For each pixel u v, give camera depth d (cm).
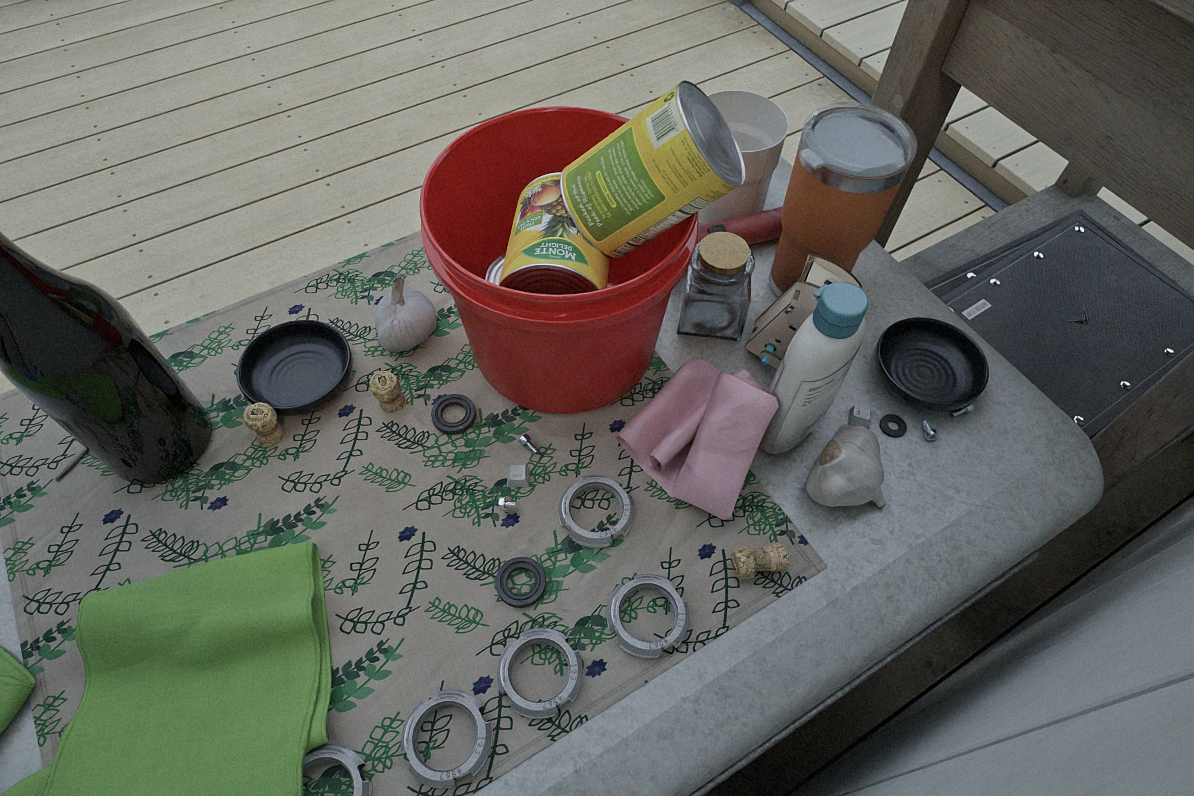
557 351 54.3
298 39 194.5
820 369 52.0
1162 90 60.1
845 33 185.8
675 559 57.3
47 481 60.2
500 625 54.4
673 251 50.4
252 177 165.2
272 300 70.8
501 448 62.4
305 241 154.8
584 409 62.9
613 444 62.8
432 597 55.4
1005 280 116.1
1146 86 60.9
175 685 51.2
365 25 198.0
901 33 75.3
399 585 55.9
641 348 59.1
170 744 48.7
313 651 52.6
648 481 60.9
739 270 63.4
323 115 177.3
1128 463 73.9
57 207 159.3
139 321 142.8
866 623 55.4
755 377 66.8
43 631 53.7
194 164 167.3
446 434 63.1
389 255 74.2
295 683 51.2
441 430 62.8
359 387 65.5
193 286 147.7
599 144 50.4
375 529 58.3
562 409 62.4
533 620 54.6
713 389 58.2
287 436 62.8
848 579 56.7
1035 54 67.6
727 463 56.9
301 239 155.1
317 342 67.1
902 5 193.1
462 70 187.7
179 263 151.0
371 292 71.5
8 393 64.7
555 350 54.2
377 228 157.1
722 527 58.8
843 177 56.9
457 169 57.7
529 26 198.8
